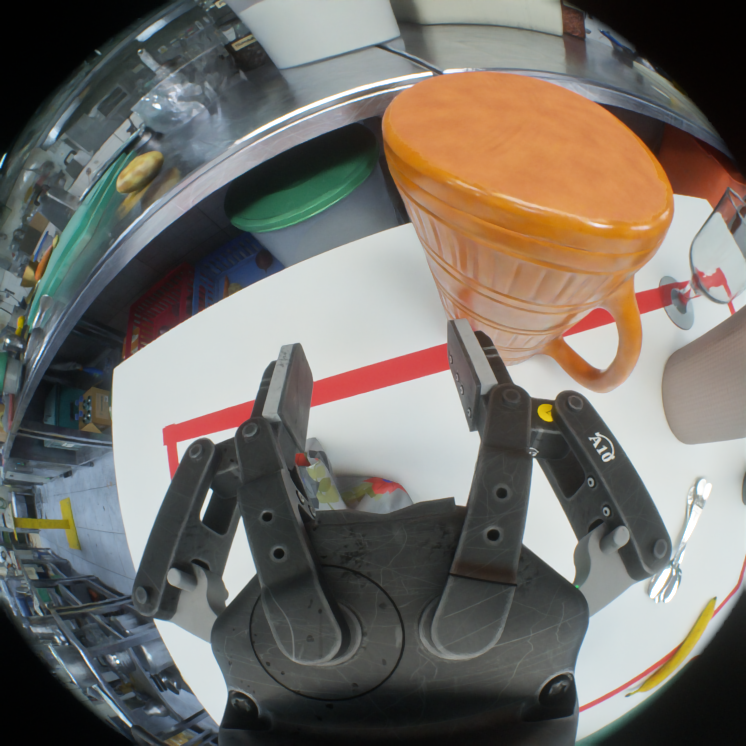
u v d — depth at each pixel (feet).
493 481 0.180
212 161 0.686
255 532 0.179
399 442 0.835
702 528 0.424
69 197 1.362
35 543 7.624
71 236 0.979
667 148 1.016
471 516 0.167
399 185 0.310
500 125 0.219
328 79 0.648
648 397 0.635
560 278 0.258
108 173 1.126
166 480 1.055
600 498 0.173
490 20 0.605
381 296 0.943
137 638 2.061
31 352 1.094
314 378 0.948
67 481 5.471
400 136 0.248
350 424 0.885
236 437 0.266
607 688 0.334
